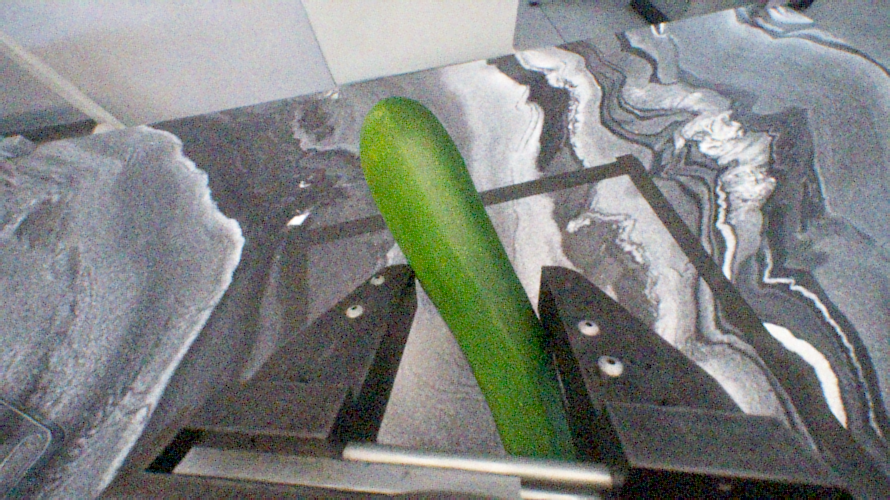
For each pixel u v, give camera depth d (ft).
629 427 0.195
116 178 1.222
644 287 0.891
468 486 0.190
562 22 5.810
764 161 1.090
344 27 1.413
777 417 0.199
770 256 0.917
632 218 1.006
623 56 1.433
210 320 0.913
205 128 1.343
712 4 4.887
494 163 1.155
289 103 1.398
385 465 0.203
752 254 0.923
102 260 1.037
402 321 0.391
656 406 0.208
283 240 1.038
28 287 1.002
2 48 1.852
